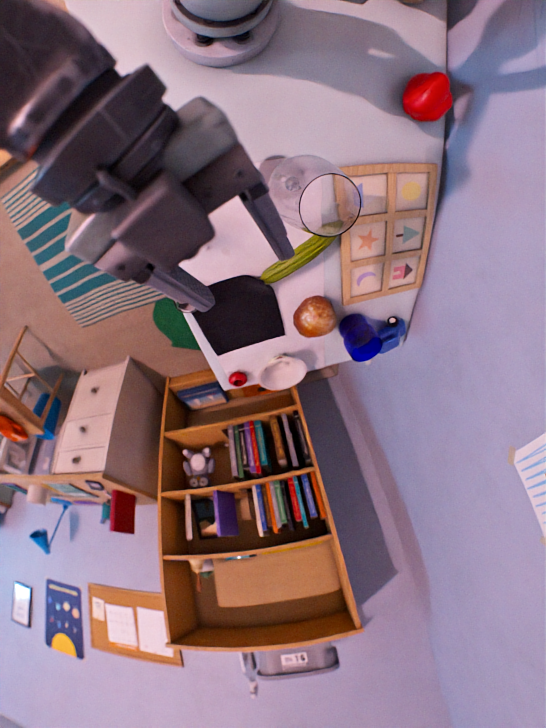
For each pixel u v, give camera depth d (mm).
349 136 289
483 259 336
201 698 467
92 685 418
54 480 823
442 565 566
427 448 677
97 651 579
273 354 635
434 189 352
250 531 1100
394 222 403
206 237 79
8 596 672
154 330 1241
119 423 1076
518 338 299
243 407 1627
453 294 450
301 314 509
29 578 817
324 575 899
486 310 365
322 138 290
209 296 160
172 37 124
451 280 444
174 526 1017
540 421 262
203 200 81
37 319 988
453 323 474
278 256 142
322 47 175
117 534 1128
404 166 320
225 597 869
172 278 122
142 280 110
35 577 835
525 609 191
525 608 192
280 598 848
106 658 560
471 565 415
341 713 377
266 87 222
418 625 624
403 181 346
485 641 259
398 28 138
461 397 489
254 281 447
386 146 301
